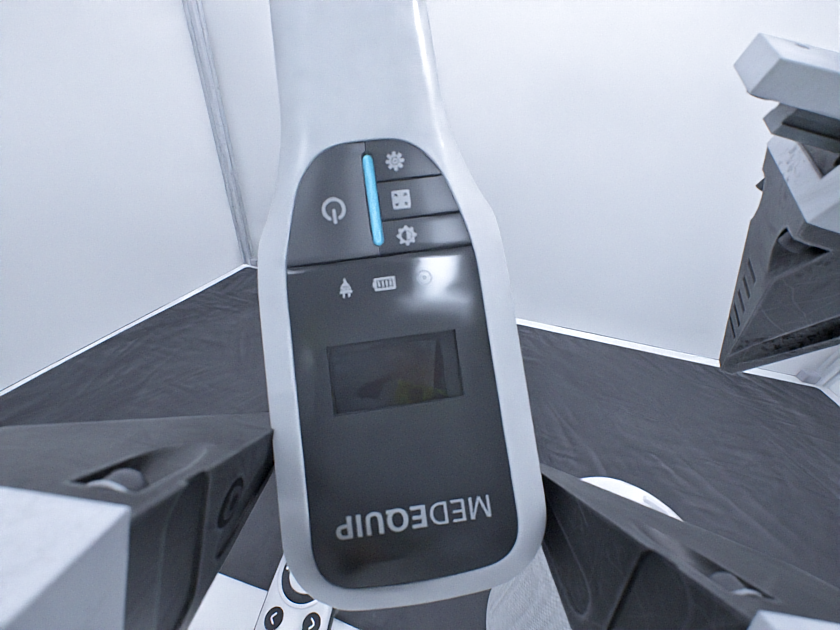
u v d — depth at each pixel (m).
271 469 0.080
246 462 0.061
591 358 0.557
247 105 0.570
